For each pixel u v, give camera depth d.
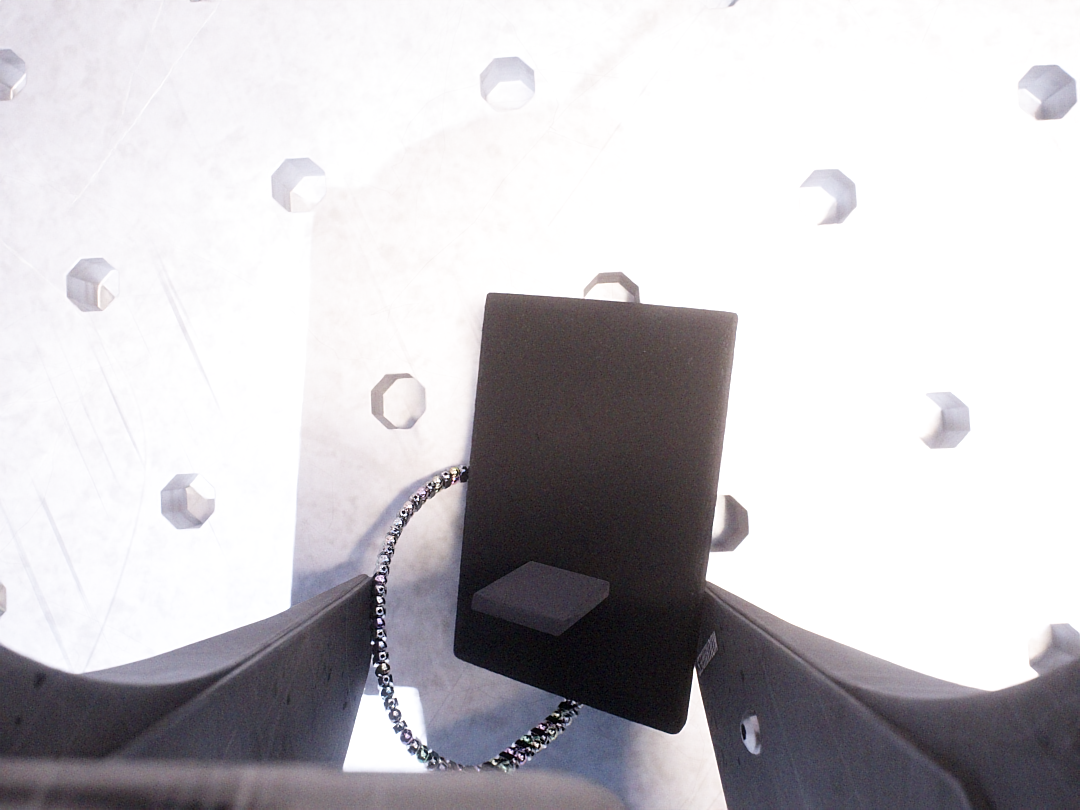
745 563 0.162
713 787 0.160
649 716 0.140
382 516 0.166
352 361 0.167
